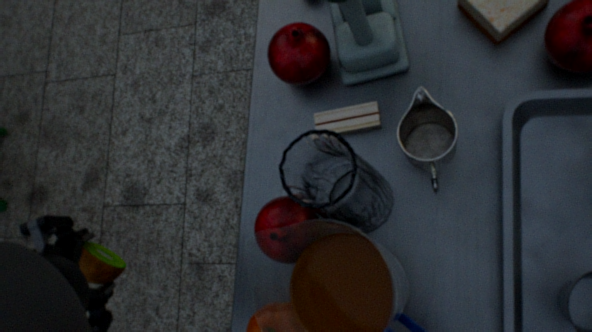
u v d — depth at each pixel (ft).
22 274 0.852
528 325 1.727
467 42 1.972
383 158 1.987
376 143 2.006
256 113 2.190
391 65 1.992
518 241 1.773
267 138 2.152
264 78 2.210
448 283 1.831
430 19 2.034
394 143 1.984
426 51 2.015
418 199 1.917
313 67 1.968
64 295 0.920
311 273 1.585
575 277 1.711
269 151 2.138
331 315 1.543
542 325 1.714
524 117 1.842
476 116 1.910
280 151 2.123
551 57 1.761
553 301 1.718
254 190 2.126
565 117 1.813
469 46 1.967
